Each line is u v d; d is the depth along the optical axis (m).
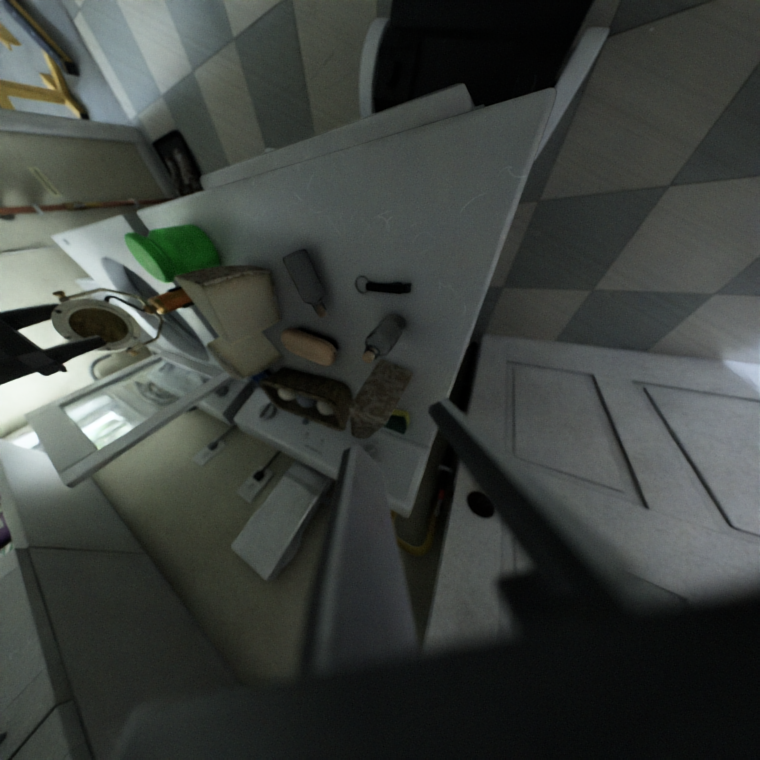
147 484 0.787
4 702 0.258
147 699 0.307
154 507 0.717
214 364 0.858
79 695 0.269
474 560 0.435
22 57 1.229
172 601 0.506
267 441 0.695
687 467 0.521
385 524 0.065
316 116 0.812
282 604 0.501
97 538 0.546
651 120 0.526
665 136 0.532
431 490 0.653
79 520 0.567
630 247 0.680
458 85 0.210
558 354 0.891
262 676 0.426
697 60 0.459
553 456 0.577
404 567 0.525
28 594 0.339
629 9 0.456
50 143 0.987
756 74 0.443
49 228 1.045
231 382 0.841
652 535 0.430
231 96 0.893
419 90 0.552
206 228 0.350
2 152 0.901
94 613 0.372
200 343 1.021
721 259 0.617
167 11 0.801
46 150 0.984
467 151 0.163
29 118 0.926
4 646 0.295
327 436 0.603
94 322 0.326
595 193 0.639
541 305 0.898
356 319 0.336
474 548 0.450
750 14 0.412
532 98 0.135
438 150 0.169
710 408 0.624
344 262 0.276
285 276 0.342
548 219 0.719
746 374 0.695
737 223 0.567
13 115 0.896
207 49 0.823
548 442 0.609
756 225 0.557
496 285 0.923
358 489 0.064
